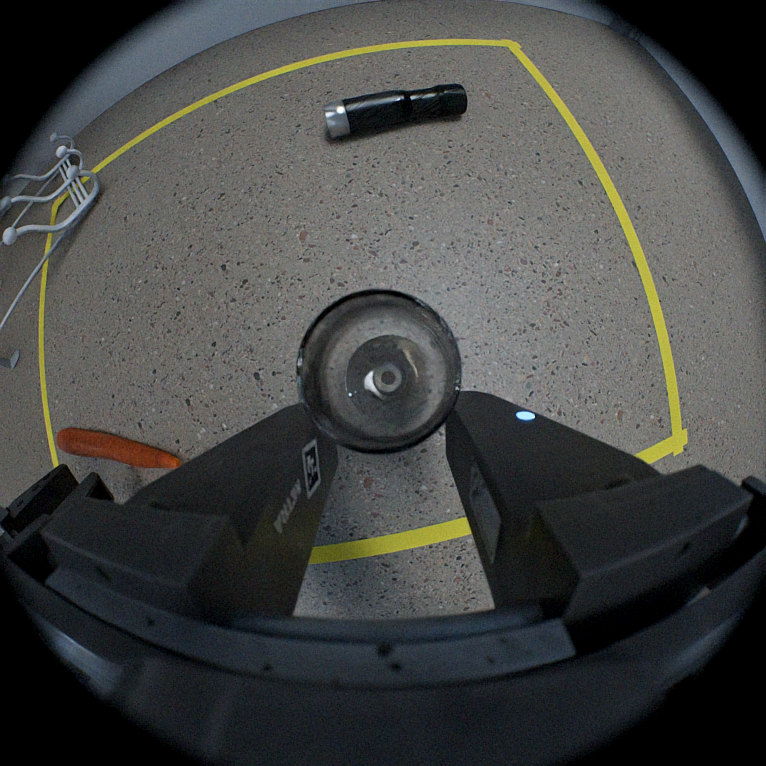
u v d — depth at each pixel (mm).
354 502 206
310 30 217
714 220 196
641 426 198
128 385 214
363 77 212
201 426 211
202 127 217
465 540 202
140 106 224
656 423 198
